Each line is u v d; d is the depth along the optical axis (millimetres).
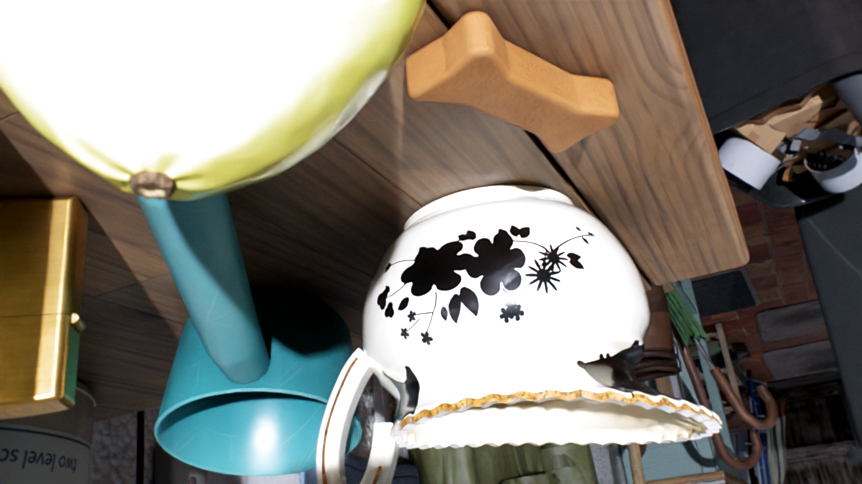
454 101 172
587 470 1179
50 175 204
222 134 75
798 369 5461
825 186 1218
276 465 322
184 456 304
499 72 164
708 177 250
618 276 221
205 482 710
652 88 197
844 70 972
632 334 223
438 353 213
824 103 1084
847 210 1862
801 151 1250
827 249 1907
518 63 170
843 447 5883
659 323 1417
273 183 221
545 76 176
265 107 76
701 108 227
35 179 205
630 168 237
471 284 209
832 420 5990
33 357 195
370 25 80
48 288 202
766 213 2732
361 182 226
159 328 327
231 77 72
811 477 5933
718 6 1130
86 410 387
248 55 72
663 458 2283
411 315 215
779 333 4400
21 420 338
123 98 71
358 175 222
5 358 194
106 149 74
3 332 196
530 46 175
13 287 201
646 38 177
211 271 207
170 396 276
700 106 221
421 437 255
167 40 69
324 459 235
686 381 2314
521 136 212
